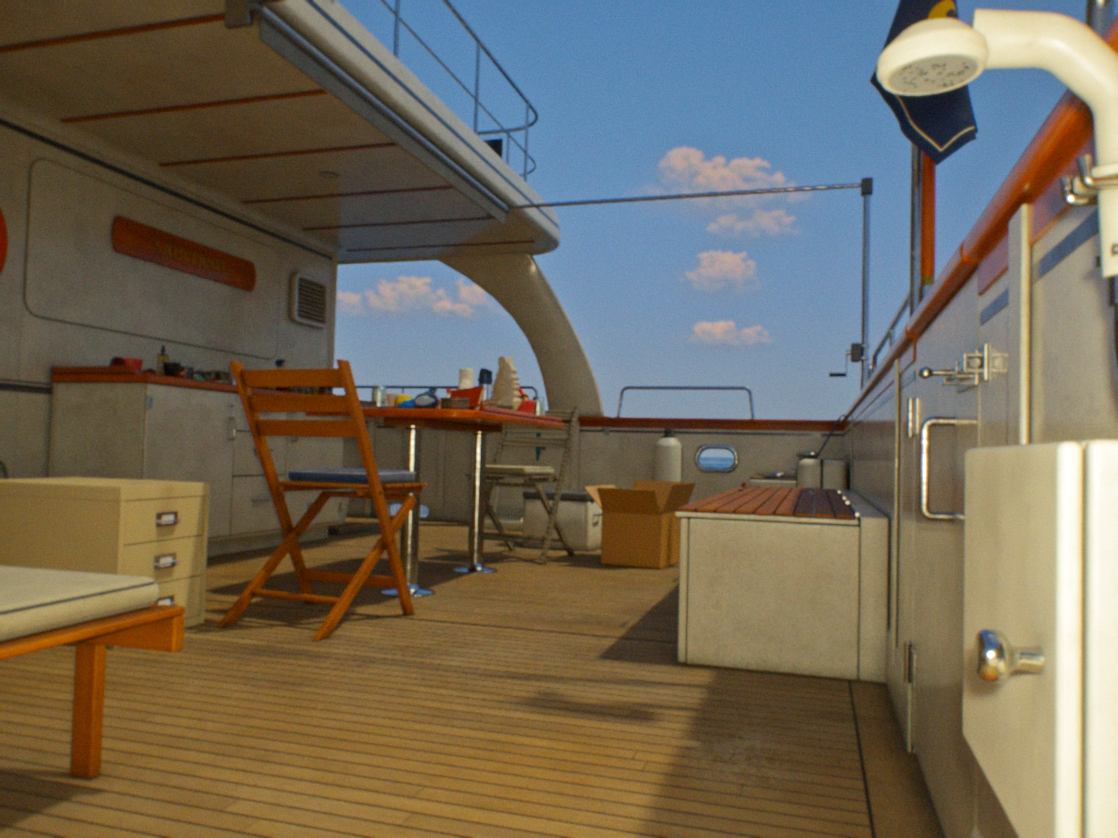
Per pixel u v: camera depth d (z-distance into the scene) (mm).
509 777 1530
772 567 2340
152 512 2548
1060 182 486
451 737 1735
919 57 474
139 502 2496
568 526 5135
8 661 2234
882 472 2536
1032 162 736
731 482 6317
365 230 5899
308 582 3134
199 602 2762
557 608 3204
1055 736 360
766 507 2560
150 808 1361
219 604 3105
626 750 1686
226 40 3176
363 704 1942
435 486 7017
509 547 4992
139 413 3876
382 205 5280
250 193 5102
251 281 5406
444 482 6995
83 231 4183
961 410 1184
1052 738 364
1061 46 464
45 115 3937
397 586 2932
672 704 2006
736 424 6321
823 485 4746
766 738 1781
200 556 2763
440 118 4159
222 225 5168
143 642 1419
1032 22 468
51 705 1874
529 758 1628
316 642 2544
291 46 2990
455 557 4646
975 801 1046
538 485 4451
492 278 6577
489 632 2749
